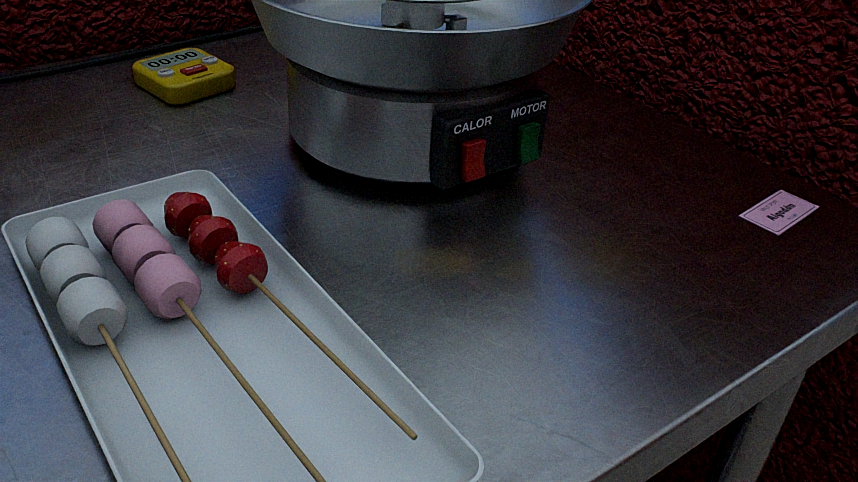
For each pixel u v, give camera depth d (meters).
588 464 0.339
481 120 0.486
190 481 0.298
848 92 0.555
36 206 0.488
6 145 0.553
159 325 0.398
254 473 0.323
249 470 0.325
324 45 0.451
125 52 0.696
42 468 0.322
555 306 0.431
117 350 0.356
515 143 0.517
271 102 0.636
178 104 0.620
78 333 0.364
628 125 0.634
